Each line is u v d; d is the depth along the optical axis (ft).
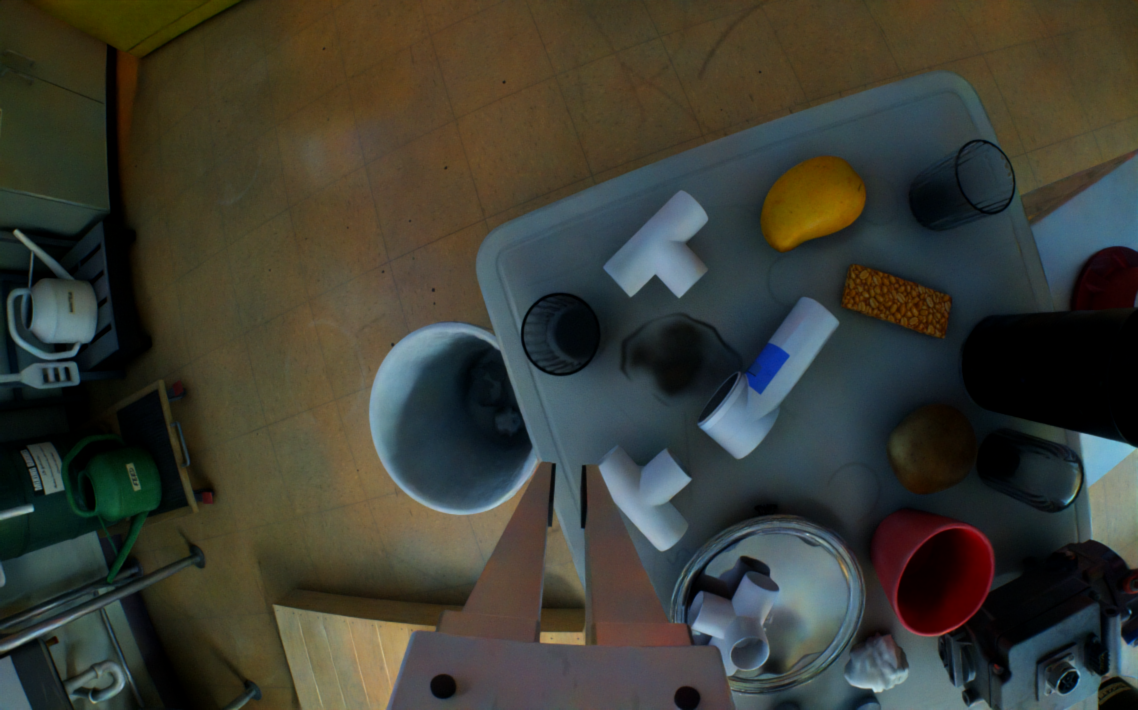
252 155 4.728
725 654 1.331
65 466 3.643
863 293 1.415
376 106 4.426
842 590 1.378
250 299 4.727
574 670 0.349
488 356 4.188
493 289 1.685
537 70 4.126
